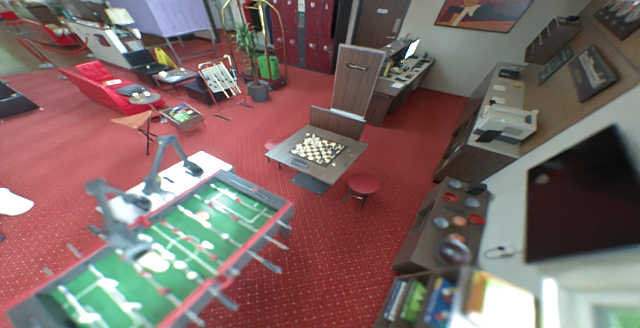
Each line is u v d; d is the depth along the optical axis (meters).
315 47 4.935
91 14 8.760
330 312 1.731
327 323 1.678
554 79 2.346
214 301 1.772
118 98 3.327
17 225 2.237
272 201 1.540
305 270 1.962
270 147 2.612
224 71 3.293
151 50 6.521
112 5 5.076
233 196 1.605
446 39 4.008
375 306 1.766
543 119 1.995
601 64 1.665
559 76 2.281
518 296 0.908
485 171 2.258
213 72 3.256
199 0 5.045
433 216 1.839
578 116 1.559
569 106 1.747
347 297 1.810
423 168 2.968
